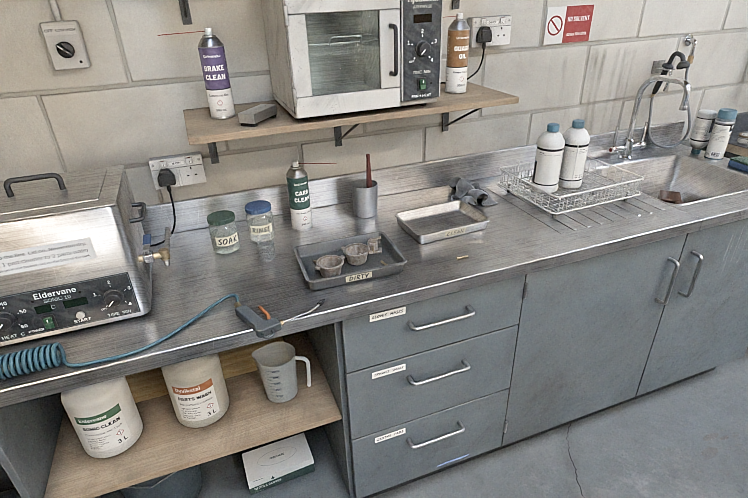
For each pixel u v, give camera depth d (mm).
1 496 1552
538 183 1620
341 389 1340
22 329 1045
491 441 1687
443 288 1246
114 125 1363
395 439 1494
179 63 1351
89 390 1213
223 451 1302
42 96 1272
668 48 1940
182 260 1383
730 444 1842
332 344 1310
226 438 1338
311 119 1253
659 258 1558
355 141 1642
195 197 1535
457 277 1257
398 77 1249
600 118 1976
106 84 1313
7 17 1177
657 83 1963
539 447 1858
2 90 1237
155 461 1280
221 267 1341
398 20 1184
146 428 1378
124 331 1103
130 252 1064
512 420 1673
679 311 1741
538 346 1539
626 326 1664
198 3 1304
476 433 1633
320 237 1480
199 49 1209
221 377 1372
